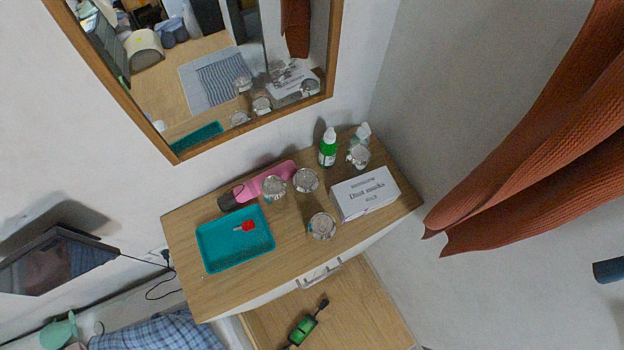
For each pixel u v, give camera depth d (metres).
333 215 0.713
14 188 0.326
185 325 0.836
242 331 1.062
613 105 0.150
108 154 0.425
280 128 0.661
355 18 0.457
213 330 0.966
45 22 0.192
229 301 0.611
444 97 0.491
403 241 0.981
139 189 0.562
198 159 0.595
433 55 0.462
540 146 0.246
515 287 0.481
